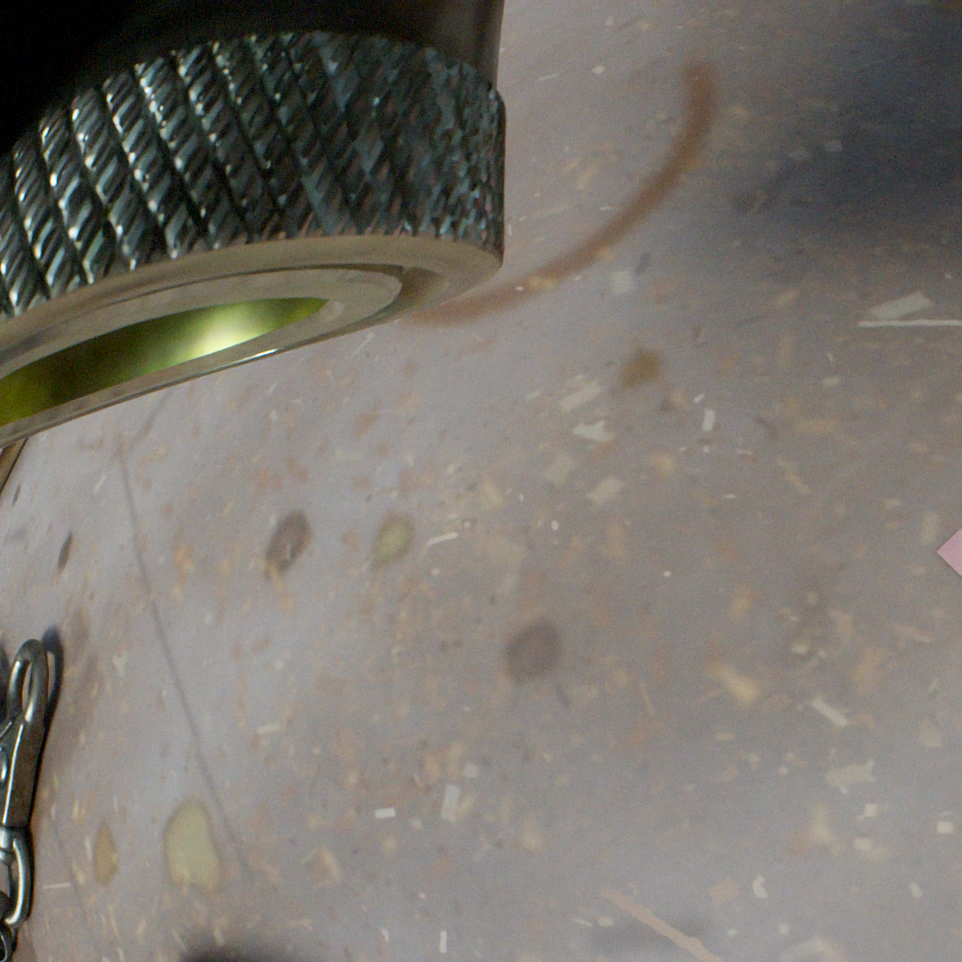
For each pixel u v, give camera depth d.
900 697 0.107
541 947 0.112
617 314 0.119
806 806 0.108
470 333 0.124
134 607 0.136
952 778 0.105
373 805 0.119
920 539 0.108
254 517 0.130
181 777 0.129
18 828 0.138
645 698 0.112
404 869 0.117
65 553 0.145
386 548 0.122
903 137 0.114
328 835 0.120
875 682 0.107
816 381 0.112
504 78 0.132
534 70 0.130
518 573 0.118
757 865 0.108
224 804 0.126
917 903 0.104
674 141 0.121
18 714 0.137
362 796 0.119
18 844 0.136
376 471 0.125
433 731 0.118
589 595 0.115
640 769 0.111
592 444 0.117
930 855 0.104
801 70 0.118
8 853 0.135
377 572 0.122
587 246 0.121
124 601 0.137
